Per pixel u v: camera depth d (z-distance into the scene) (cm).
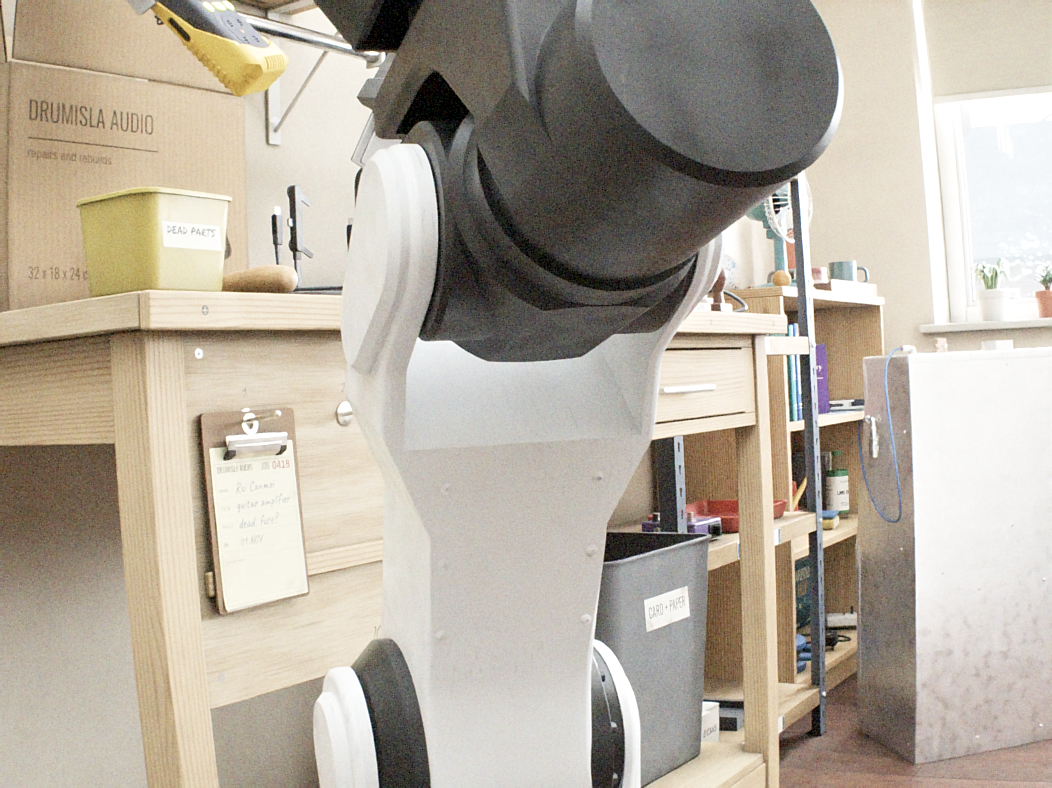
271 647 109.5
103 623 164.3
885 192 368.9
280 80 197.5
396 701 75.8
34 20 111.9
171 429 100.2
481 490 70.7
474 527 71.3
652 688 190.1
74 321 99.7
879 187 369.8
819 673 277.4
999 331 352.7
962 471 249.9
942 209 378.2
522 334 63.2
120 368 99.7
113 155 121.0
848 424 362.0
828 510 339.0
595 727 78.2
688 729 199.9
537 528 72.7
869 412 268.8
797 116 47.8
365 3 66.8
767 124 47.3
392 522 79.0
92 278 101.7
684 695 198.4
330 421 117.6
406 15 71.6
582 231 52.9
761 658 202.3
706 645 302.1
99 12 118.5
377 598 122.2
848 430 362.1
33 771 151.9
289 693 194.4
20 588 152.9
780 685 283.4
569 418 72.8
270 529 108.9
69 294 116.3
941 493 249.2
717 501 284.2
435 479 69.6
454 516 70.7
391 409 67.5
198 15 105.8
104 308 97.5
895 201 367.4
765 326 196.9
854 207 374.3
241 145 136.0
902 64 363.7
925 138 366.3
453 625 72.9
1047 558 253.2
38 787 152.3
